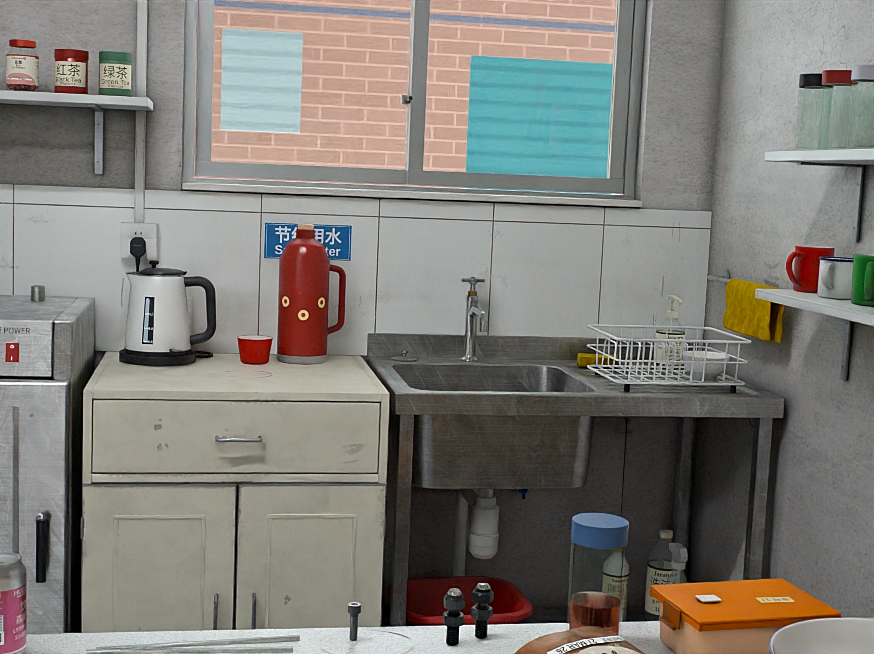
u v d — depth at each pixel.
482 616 1.557
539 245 3.312
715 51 3.337
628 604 3.487
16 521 2.597
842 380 2.663
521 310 3.325
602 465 3.425
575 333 3.358
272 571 2.700
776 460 2.965
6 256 3.087
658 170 3.351
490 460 2.829
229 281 3.187
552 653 1.395
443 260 3.273
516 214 3.291
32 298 2.940
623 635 1.601
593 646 1.416
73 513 2.704
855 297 2.386
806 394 2.823
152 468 2.648
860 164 2.582
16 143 3.067
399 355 3.266
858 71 2.362
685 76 3.332
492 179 3.334
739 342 2.917
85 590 2.637
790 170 2.925
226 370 2.931
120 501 2.627
